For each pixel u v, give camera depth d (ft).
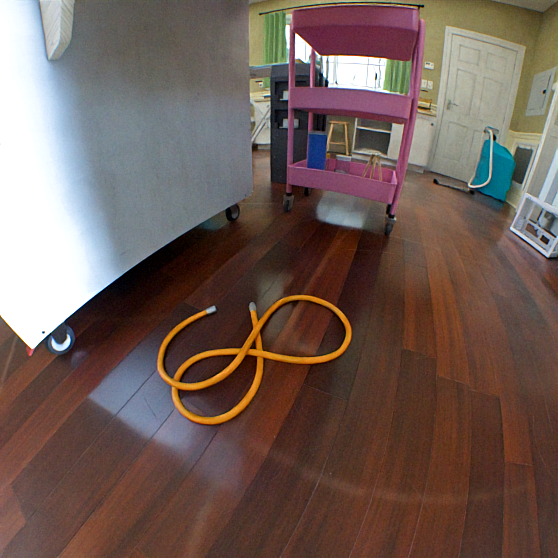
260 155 7.905
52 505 0.452
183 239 2.460
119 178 1.145
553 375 0.885
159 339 1.372
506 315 1.453
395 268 2.019
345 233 2.569
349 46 1.749
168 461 0.795
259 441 0.911
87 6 0.406
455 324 1.433
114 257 1.299
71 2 0.263
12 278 0.691
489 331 1.339
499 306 1.551
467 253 2.324
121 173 1.144
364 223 2.828
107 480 0.652
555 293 1.650
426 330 1.411
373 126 8.215
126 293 1.725
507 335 1.279
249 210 3.115
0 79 0.311
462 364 1.155
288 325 1.493
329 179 2.383
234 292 1.752
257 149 9.777
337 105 1.834
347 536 0.537
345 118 8.639
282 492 0.719
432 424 0.893
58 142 0.712
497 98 4.651
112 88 0.823
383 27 1.129
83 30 0.479
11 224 0.630
